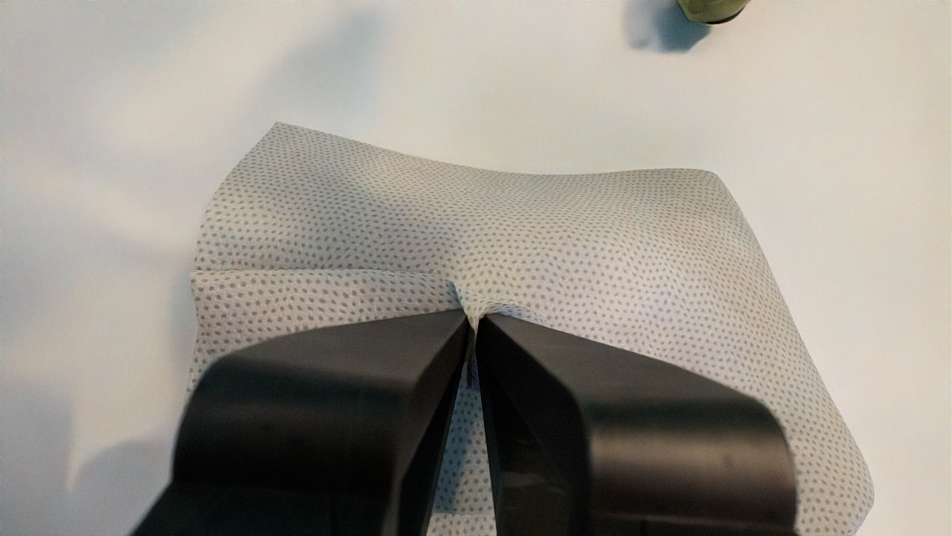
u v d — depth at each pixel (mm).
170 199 163
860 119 224
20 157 160
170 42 184
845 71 233
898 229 205
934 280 198
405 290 120
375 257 130
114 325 147
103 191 161
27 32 176
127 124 170
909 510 164
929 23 255
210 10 191
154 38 183
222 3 193
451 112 192
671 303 138
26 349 141
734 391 54
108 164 164
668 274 141
